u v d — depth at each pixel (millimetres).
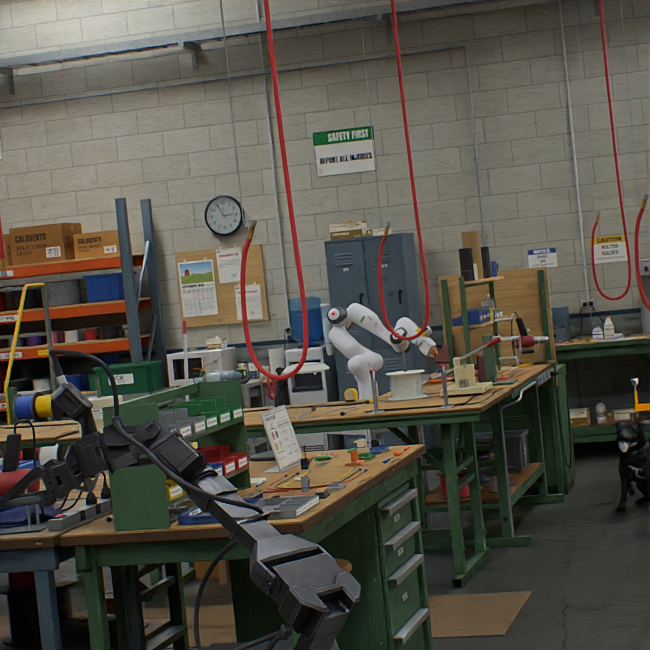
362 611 5706
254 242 13392
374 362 9528
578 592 7499
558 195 12747
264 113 13312
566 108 12696
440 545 8933
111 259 13020
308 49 13190
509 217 12853
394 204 13080
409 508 6123
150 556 4773
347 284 12708
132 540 4724
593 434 12106
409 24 12971
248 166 13370
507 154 12830
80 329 13352
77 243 13172
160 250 13602
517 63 12773
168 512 4707
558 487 10459
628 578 7700
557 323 12528
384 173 13087
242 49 13330
